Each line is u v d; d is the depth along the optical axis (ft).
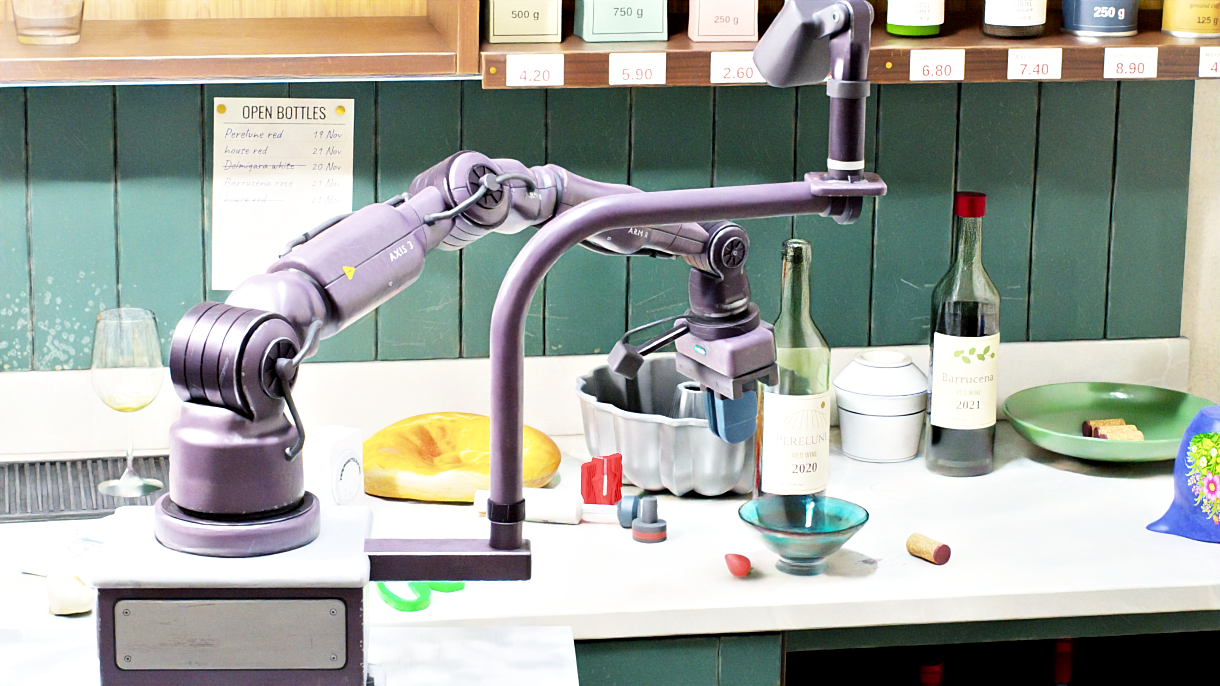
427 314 10.606
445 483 9.866
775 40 7.601
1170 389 10.925
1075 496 10.119
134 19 10.175
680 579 9.197
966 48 9.765
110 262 10.364
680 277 10.735
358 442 9.763
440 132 10.457
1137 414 10.923
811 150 10.707
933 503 10.018
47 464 10.235
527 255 7.290
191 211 10.371
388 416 10.646
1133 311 11.071
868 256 10.840
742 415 8.949
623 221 7.358
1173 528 9.707
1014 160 10.849
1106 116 10.870
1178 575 9.295
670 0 10.497
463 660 8.293
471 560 7.408
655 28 9.810
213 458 7.311
